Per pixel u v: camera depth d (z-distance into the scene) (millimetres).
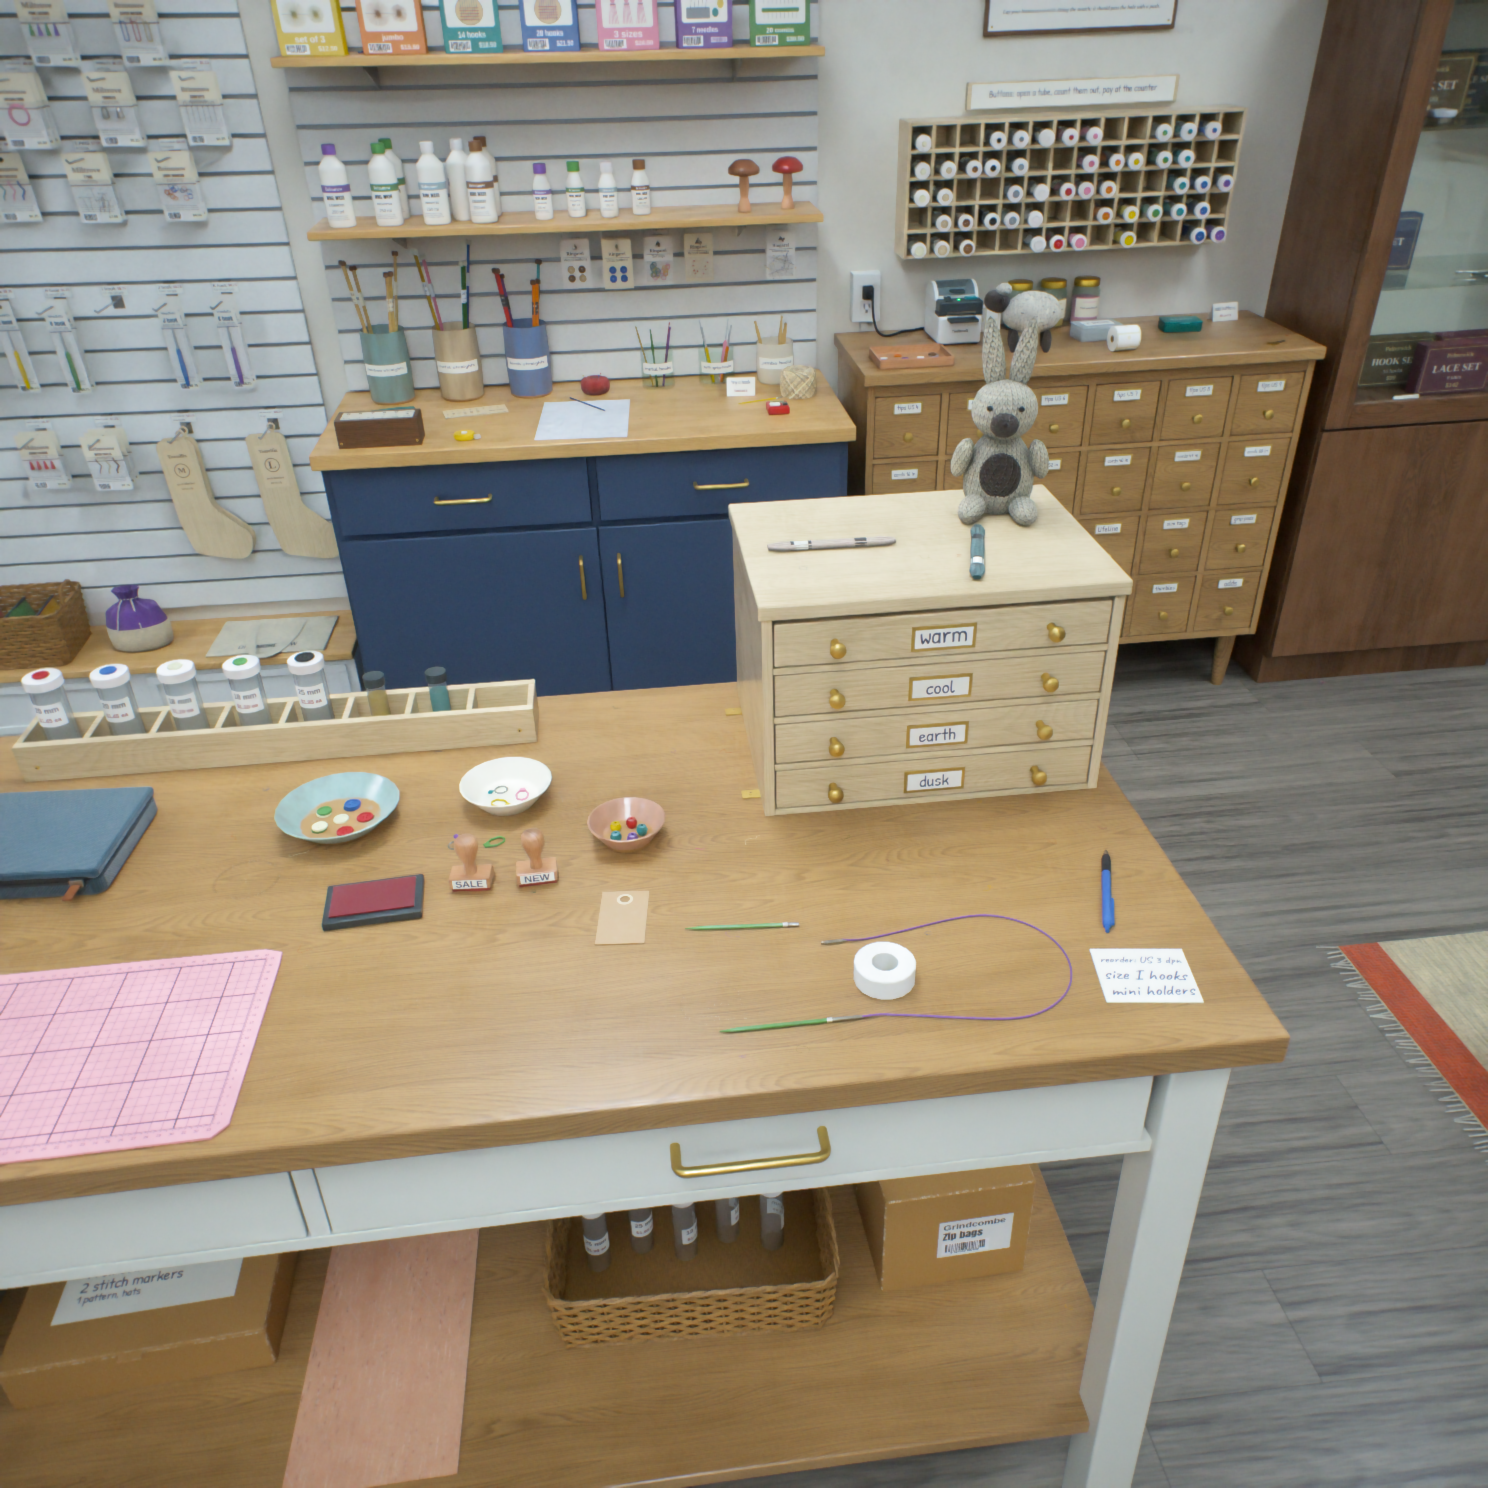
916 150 2921
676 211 2920
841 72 2912
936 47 2911
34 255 2894
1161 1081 1200
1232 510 3188
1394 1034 2346
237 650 3230
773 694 1362
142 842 1414
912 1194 1578
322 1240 1163
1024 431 1440
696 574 2986
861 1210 1751
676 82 2876
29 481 3154
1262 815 2966
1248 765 3155
